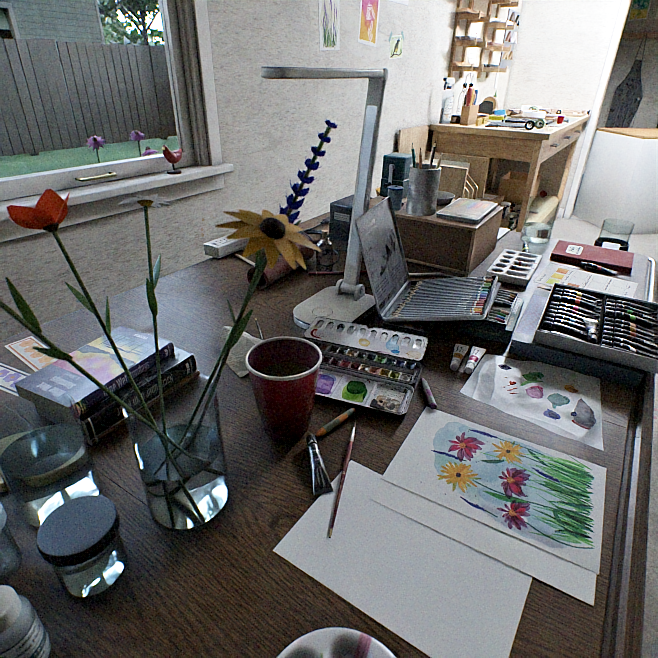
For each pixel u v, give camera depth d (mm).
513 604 426
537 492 539
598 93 3832
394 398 679
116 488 534
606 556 470
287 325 881
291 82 1777
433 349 815
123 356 666
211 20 1402
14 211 388
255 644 392
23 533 481
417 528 494
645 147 3610
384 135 2516
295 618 411
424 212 1126
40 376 620
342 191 2314
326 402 680
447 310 835
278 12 1620
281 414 572
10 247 1112
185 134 1477
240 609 417
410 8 2368
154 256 1470
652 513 1433
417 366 758
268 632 401
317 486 537
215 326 873
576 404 682
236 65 1530
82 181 1218
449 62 2967
